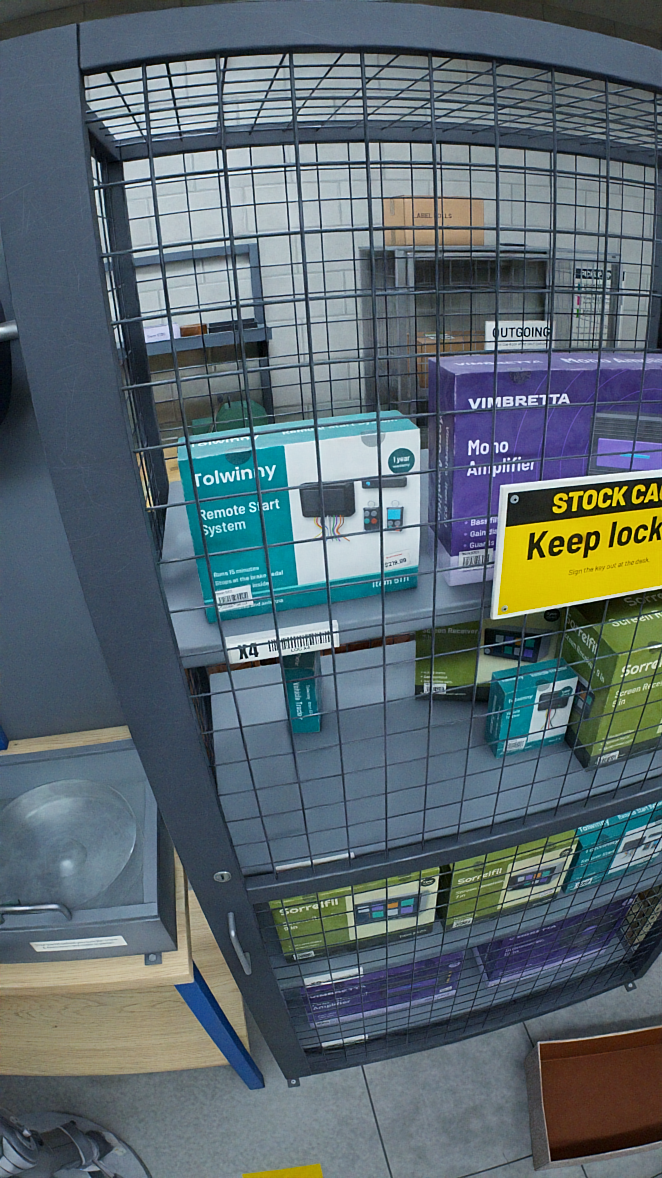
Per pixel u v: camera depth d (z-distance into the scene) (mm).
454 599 674
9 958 802
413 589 696
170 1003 1348
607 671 874
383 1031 1337
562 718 1000
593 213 2577
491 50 337
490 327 2174
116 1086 1280
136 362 912
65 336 392
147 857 875
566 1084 1242
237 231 2367
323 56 2016
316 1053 1318
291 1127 1207
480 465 527
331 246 2479
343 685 1202
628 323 2916
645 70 352
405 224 2089
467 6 1952
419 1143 1155
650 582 624
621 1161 1025
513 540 559
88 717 1263
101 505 464
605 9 1901
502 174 2420
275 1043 1099
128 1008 1329
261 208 2334
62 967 816
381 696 1169
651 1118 1108
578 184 2490
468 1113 1213
